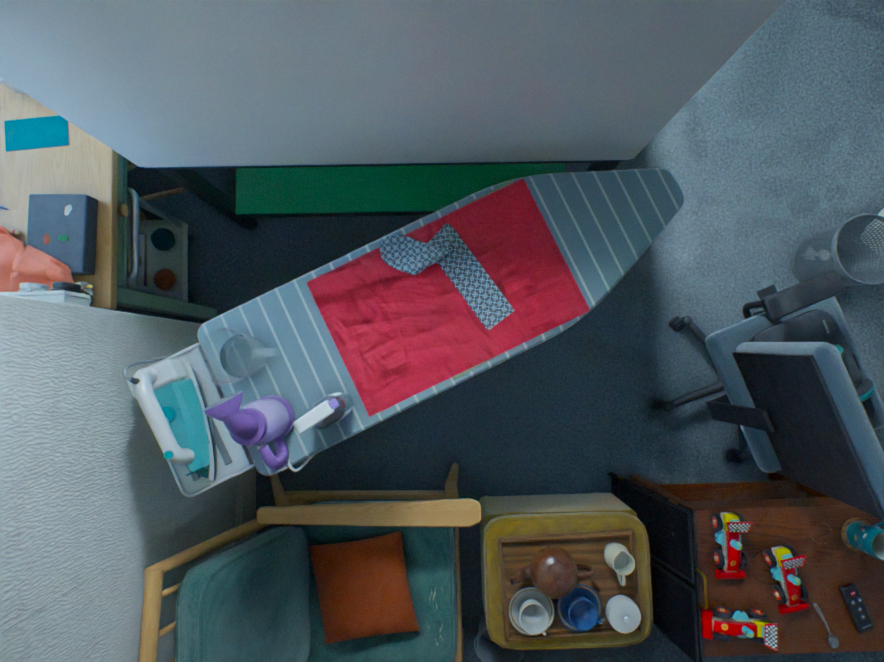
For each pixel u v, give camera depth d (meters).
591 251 1.229
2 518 0.902
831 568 1.572
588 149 1.329
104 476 1.177
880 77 2.185
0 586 0.893
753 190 2.154
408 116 1.133
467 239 1.229
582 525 1.660
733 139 2.168
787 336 1.636
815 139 2.168
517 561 1.646
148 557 1.341
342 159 1.369
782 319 1.689
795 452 1.401
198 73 0.952
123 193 1.520
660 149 2.166
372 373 1.210
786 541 1.577
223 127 1.171
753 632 1.485
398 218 2.147
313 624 1.687
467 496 2.075
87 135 1.411
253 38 0.851
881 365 2.108
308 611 1.677
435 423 2.093
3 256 1.368
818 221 2.146
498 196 1.236
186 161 1.365
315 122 1.154
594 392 2.101
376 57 0.910
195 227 2.145
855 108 2.177
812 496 1.940
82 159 1.407
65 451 1.057
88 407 1.130
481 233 1.230
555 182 1.240
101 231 1.394
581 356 2.111
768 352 1.361
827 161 2.162
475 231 1.231
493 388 2.102
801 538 1.577
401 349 1.213
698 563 1.573
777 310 1.485
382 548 1.615
